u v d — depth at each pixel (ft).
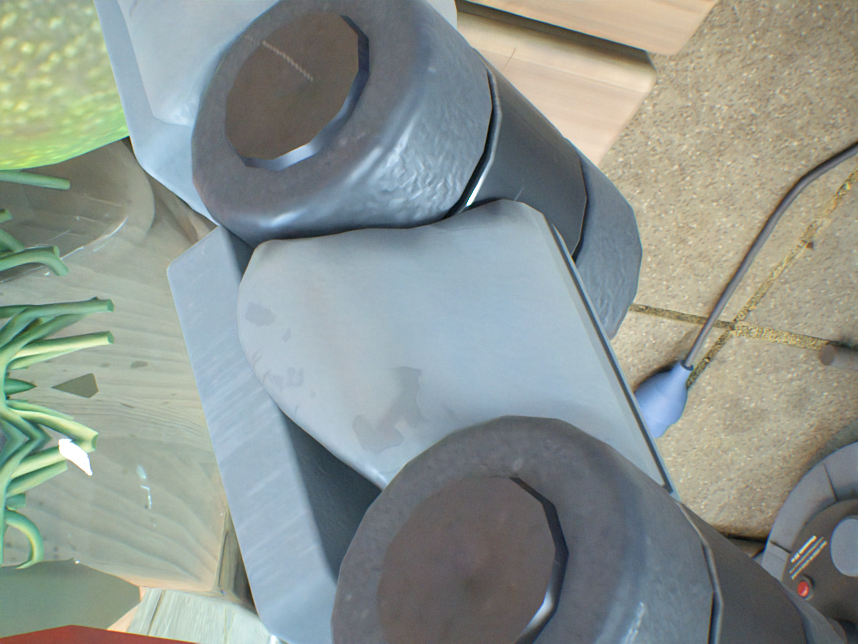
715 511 5.996
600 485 0.226
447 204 0.282
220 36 0.304
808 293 5.363
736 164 4.928
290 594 0.251
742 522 6.077
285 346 0.267
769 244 5.179
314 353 0.264
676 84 4.678
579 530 0.225
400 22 0.280
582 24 0.867
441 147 0.278
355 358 0.262
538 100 0.889
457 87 0.280
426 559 0.234
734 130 4.840
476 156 0.283
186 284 0.288
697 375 5.504
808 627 0.255
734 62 4.676
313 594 0.250
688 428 5.663
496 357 0.264
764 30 4.628
